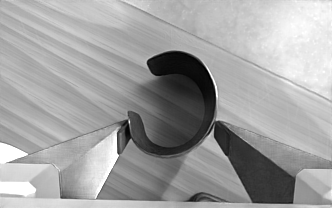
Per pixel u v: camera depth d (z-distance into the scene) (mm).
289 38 927
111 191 167
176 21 961
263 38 933
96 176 84
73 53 178
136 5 978
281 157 70
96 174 84
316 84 905
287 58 920
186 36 173
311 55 916
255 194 79
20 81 178
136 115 155
